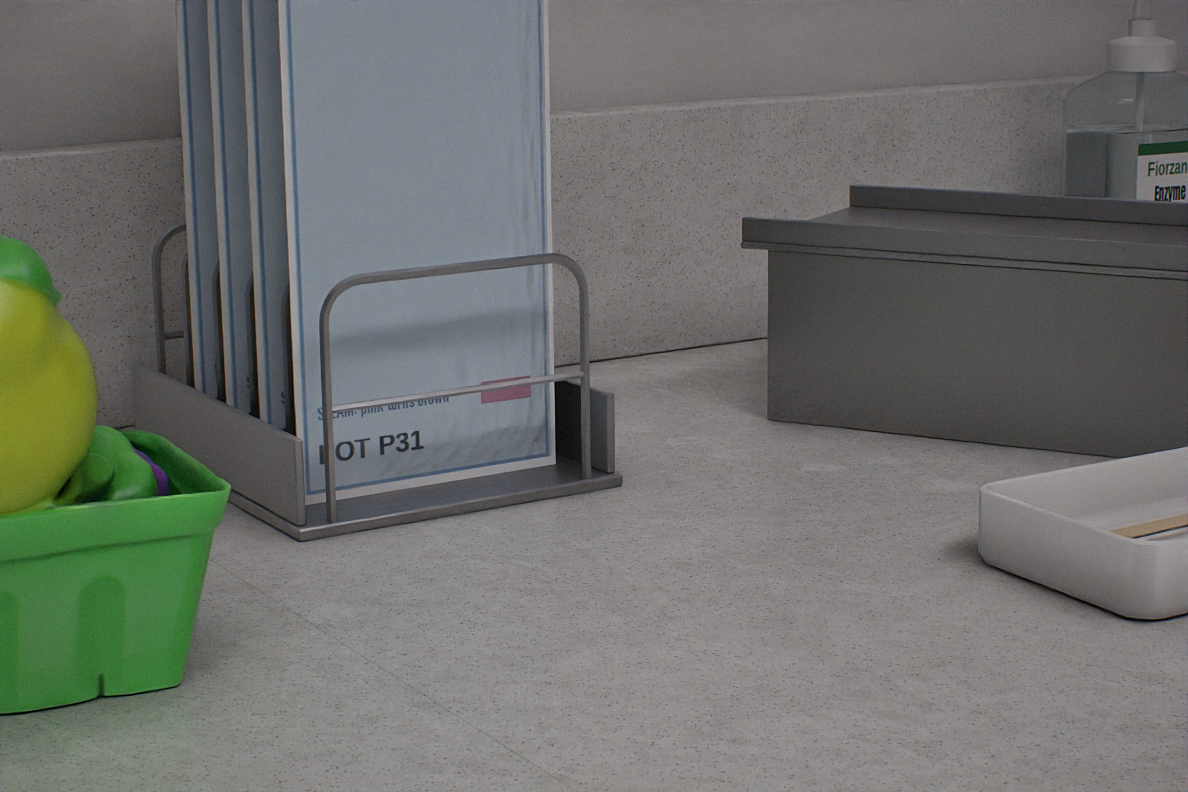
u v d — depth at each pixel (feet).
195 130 2.331
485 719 1.639
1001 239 2.386
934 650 1.776
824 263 2.493
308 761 1.562
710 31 2.991
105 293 2.530
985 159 3.198
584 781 1.521
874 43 3.143
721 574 1.985
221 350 2.314
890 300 2.464
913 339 2.460
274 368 2.235
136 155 2.519
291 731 1.619
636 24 2.927
